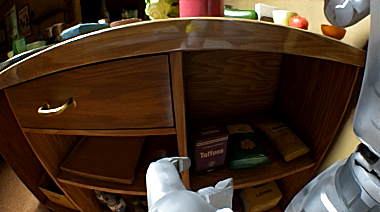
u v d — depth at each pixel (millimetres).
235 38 184
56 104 227
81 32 185
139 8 4434
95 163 455
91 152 504
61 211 538
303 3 414
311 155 433
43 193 554
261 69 636
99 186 379
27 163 485
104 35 169
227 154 466
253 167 443
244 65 625
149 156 467
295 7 469
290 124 584
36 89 206
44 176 565
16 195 538
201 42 185
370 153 64
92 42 171
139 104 240
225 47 189
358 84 240
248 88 677
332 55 195
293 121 561
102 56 182
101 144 552
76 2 1332
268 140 552
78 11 1413
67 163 426
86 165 440
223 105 711
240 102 709
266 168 430
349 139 274
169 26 173
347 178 84
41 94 213
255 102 714
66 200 520
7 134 371
